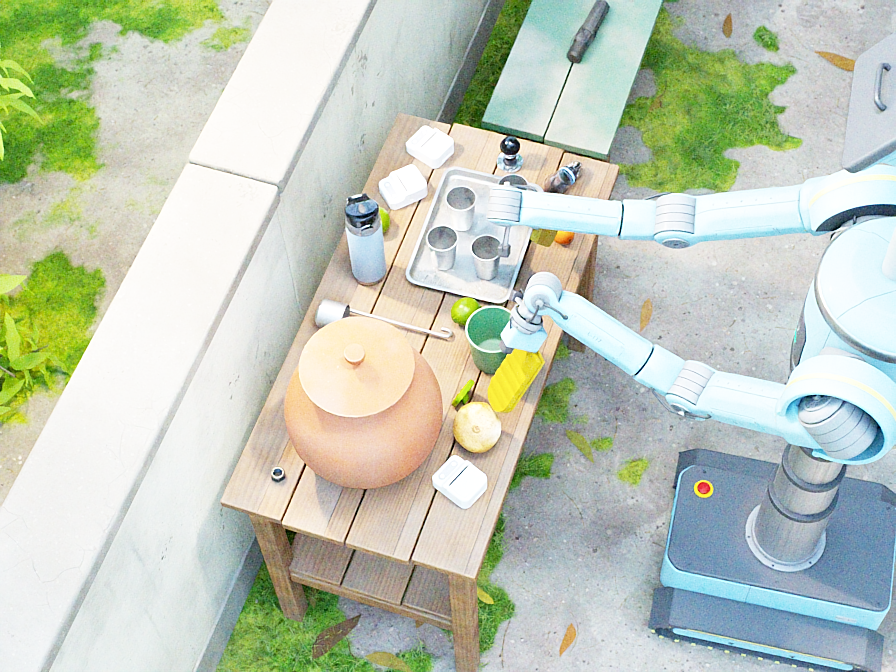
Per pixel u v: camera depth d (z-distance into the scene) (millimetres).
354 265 3362
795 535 3439
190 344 2986
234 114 3287
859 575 3569
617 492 3966
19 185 4583
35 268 4417
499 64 4770
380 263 3358
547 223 3096
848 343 2629
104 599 2899
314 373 2905
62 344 4273
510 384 3094
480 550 3066
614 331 2953
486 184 3560
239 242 3116
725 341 4205
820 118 4620
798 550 3512
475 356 3239
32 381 4213
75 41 4891
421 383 2978
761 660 3714
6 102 3930
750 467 3847
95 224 4493
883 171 2785
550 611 3795
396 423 2928
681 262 4350
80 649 2848
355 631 3780
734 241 4385
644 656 3727
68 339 4281
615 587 3825
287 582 3563
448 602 3473
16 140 4677
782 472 3308
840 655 3578
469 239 3476
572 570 3853
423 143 3579
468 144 3628
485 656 3737
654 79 4721
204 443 3220
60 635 2687
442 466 3139
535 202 3084
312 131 3307
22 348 4126
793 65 4737
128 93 4762
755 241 4383
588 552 3878
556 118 4078
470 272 3427
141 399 2923
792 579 3568
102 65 4830
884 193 2765
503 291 3395
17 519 2793
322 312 3309
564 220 3088
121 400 2922
